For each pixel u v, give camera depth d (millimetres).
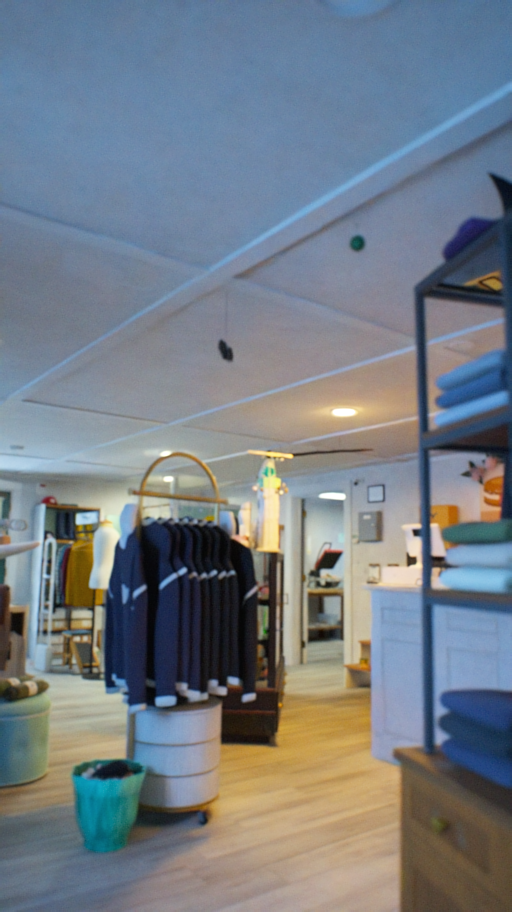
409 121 1517
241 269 2295
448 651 3715
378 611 4167
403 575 4119
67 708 5214
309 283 2442
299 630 7794
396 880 2428
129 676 2788
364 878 2445
